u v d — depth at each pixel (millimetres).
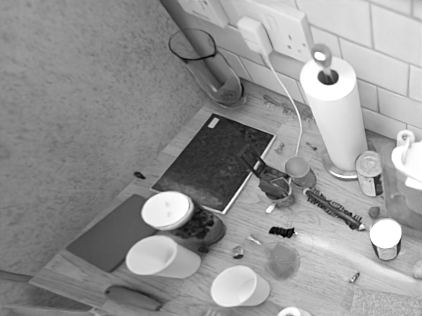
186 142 755
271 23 591
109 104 654
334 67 549
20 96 549
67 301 729
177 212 559
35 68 553
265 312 613
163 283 631
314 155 759
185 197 569
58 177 627
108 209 685
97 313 804
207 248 660
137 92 689
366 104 708
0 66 521
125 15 633
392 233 582
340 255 662
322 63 499
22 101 553
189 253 616
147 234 658
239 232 675
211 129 763
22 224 610
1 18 507
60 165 623
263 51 624
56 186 629
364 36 557
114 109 664
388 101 669
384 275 648
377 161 644
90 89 621
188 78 773
